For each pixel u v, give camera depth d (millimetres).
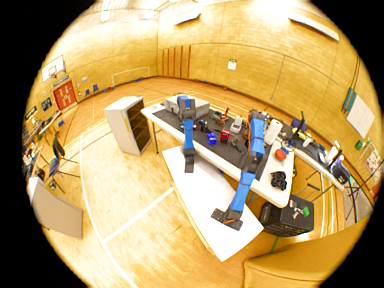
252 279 401
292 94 3418
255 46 3186
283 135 1106
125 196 1077
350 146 1828
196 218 531
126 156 1548
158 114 1152
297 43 1844
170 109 1182
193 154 788
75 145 1473
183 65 6231
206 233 469
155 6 2738
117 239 651
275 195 561
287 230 652
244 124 1087
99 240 533
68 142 1480
